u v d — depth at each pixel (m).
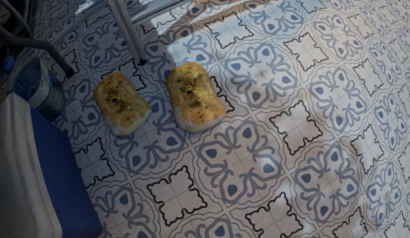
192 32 0.855
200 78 0.748
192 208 0.675
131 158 0.724
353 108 0.749
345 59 0.810
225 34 0.847
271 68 0.801
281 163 0.706
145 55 0.783
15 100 0.433
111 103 0.736
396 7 0.949
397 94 0.762
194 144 0.732
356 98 0.760
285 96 0.769
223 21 0.867
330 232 0.630
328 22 0.866
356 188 0.666
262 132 0.736
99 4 0.903
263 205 0.671
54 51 0.668
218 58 0.817
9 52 0.924
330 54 0.816
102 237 0.649
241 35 0.845
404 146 0.692
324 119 0.741
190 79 0.750
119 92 0.746
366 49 0.828
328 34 0.846
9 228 0.331
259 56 0.816
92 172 0.713
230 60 0.813
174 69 0.772
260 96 0.771
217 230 0.654
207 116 0.714
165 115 0.762
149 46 0.843
